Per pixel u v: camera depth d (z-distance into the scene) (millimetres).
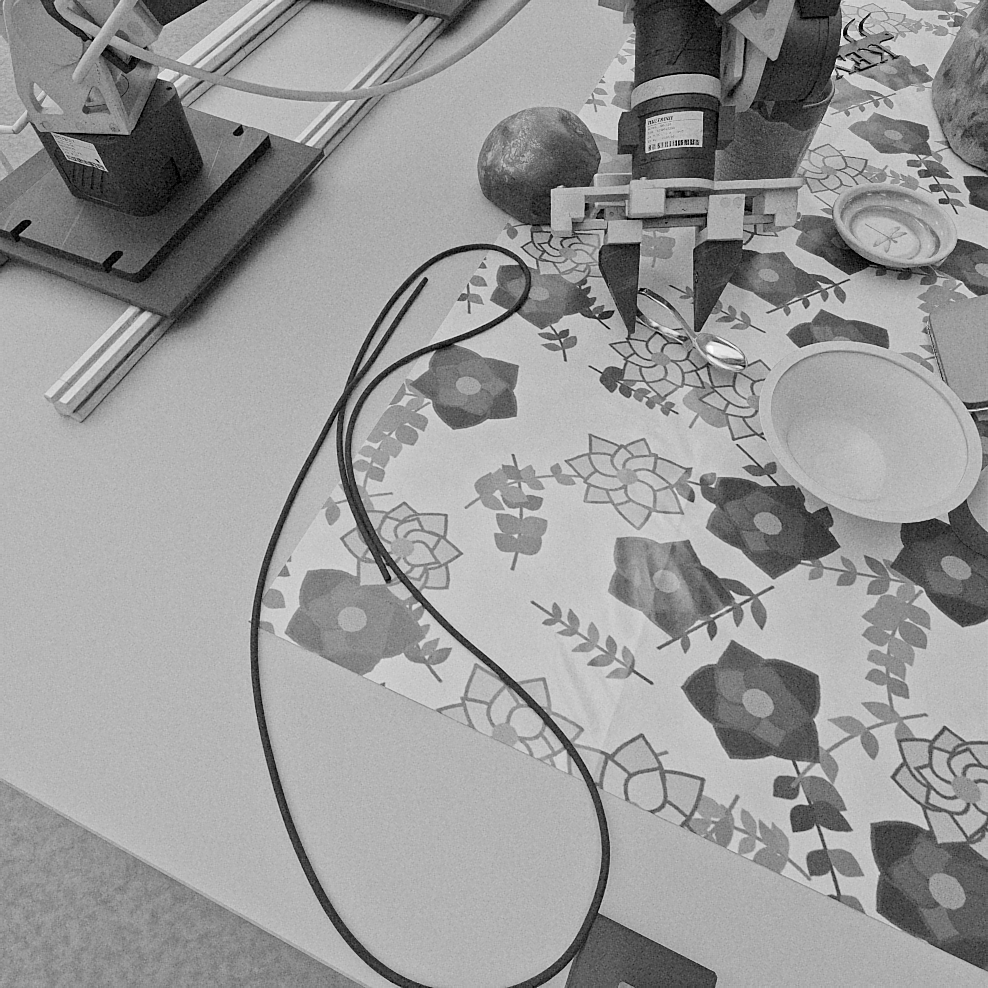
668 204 443
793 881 326
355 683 366
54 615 380
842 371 431
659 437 451
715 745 355
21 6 379
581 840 332
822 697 369
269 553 398
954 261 545
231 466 432
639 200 431
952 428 405
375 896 318
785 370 417
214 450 437
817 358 427
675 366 482
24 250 485
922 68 686
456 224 551
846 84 668
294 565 399
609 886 323
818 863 329
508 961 307
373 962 302
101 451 435
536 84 654
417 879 322
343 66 660
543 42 692
